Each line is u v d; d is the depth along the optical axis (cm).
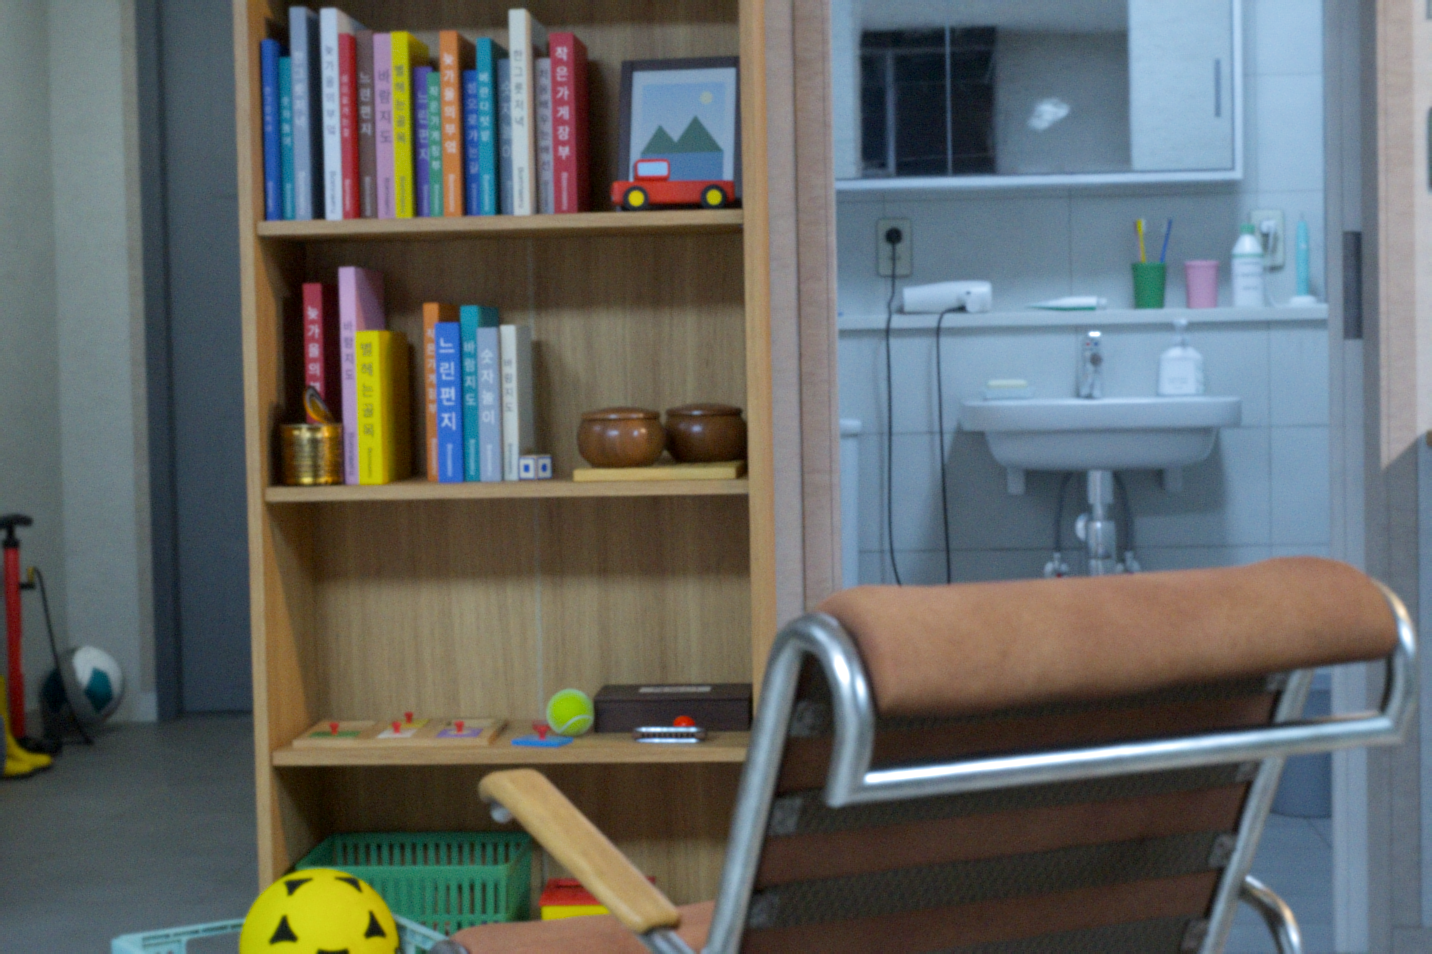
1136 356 524.1
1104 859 190.8
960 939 188.9
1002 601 166.0
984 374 526.4
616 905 185.5
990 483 527.4
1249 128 534.9
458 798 366.7
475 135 343.5
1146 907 195.9
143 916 420.0
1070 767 167.6
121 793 540.8
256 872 454.3
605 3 359.6
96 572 649.2
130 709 650.3
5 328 608.5
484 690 365.6
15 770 561.7
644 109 350.4
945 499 525.3
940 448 525.1
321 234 338.0
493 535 364.4
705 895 364.8
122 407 646.7
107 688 621.8
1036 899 190.2
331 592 366.5
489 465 341.5
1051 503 526.7
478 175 343.7
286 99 342.3
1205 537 524.9
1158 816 191.3
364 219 334.6
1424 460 356.6
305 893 311.0
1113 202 537.7
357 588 366.2
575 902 340.9
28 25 628.4
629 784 364.8
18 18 621.3
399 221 334.3
